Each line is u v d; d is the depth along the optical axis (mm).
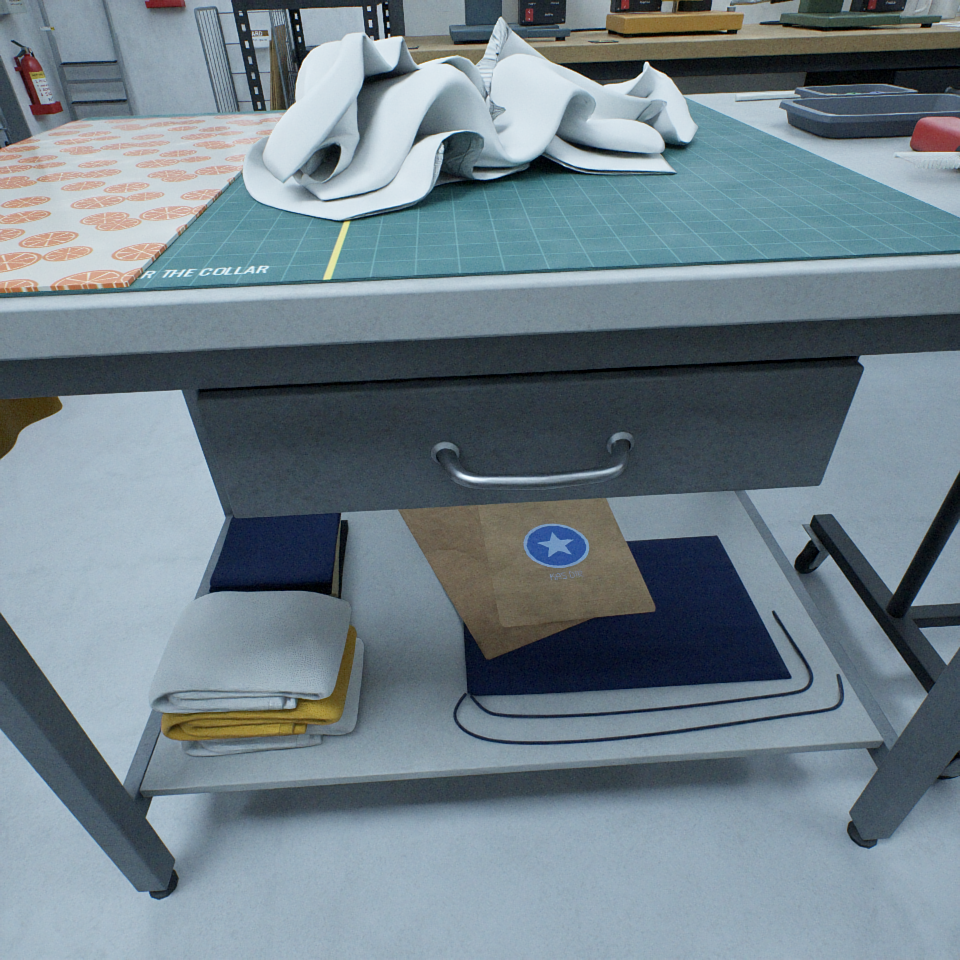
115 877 918
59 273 380
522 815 971
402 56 515
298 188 525
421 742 854
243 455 462
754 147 619
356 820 972
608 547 1133
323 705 812
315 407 442
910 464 1634
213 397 436
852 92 813
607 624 998
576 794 994
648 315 377
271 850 941
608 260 381
